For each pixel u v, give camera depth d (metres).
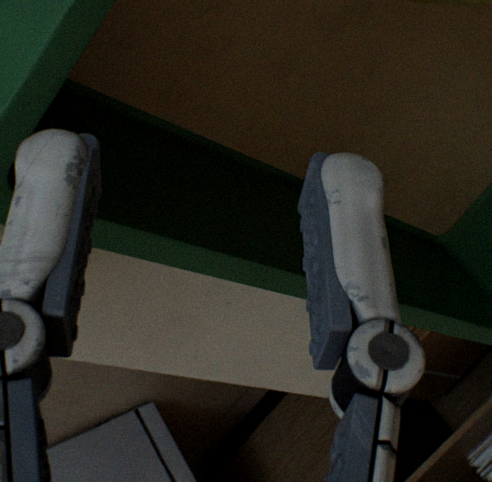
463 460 2.057
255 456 2.231
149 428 1.996
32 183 0.134
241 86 0.388
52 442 1.974
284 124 0.420
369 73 0.427
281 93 0.405
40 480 0.108
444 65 0.454
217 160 0.396
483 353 2.558
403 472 2.073
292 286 0.340
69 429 1.974
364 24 0.403
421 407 2.548
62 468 1.921
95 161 0.143
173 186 0.328
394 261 0.456
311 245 0.143
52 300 0.123
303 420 2.160
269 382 0.602
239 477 2.249
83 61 0.337
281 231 0.370
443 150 0.507
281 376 0.605
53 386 1.835
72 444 1.964
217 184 0.366
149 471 1.919
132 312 0.469
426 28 0.427
